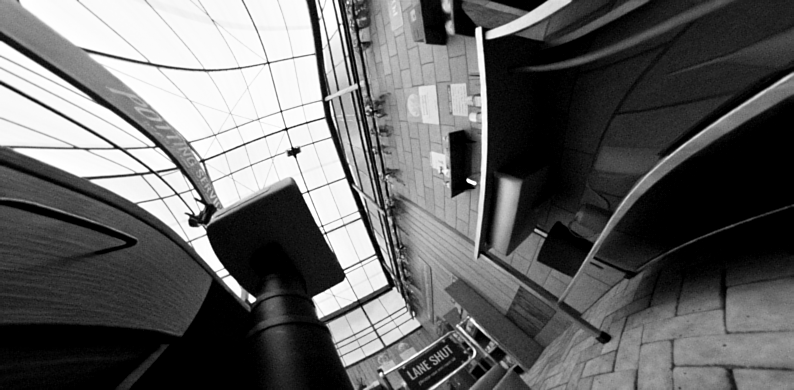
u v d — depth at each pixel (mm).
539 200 1149
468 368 2921
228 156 5104
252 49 3825
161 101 3646
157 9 3128
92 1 3003
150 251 383
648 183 448
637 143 742
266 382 182
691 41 635
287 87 4982
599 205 939
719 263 586
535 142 1183
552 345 1448
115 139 3756
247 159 5401
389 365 5065
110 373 334
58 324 286
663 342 503
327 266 572
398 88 2347
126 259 349
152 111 997
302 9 3810
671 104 672
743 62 479
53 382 308
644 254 853
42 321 281
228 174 5063
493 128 888
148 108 986
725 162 659
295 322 271
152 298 354
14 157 334
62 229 320
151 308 348
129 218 380
